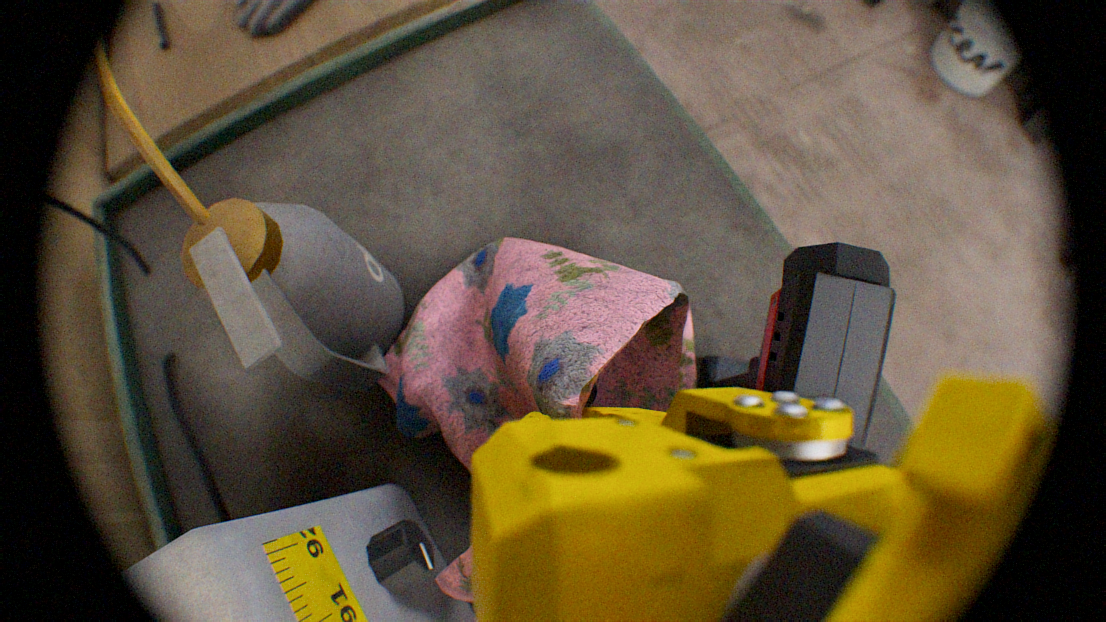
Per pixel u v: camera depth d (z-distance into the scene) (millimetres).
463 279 274
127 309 304
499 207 315
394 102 347
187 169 339
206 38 434
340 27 423
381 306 257
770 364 166
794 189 1342
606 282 195
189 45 433
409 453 267
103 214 315
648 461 61
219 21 441
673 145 324
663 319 214
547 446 67
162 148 407
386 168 328
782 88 1458
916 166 1353
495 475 65
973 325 1190
